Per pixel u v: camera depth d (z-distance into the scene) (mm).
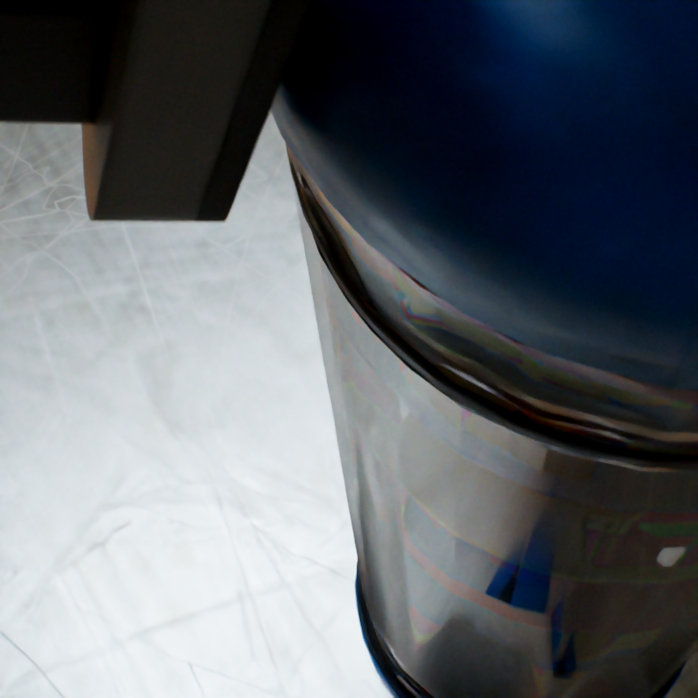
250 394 276
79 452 275
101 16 71
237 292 282
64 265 286
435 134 69
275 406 275
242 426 274
